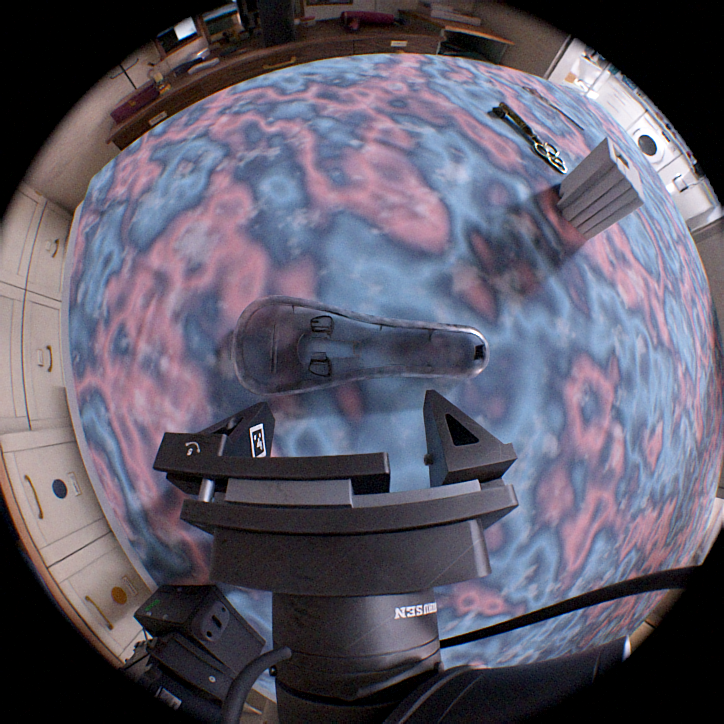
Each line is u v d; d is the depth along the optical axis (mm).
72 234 184
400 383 184
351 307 186
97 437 170
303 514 65
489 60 568
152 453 173
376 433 181
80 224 182
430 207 194
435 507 64
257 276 185
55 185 401
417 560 57
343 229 189
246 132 195
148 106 328
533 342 189
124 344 177
